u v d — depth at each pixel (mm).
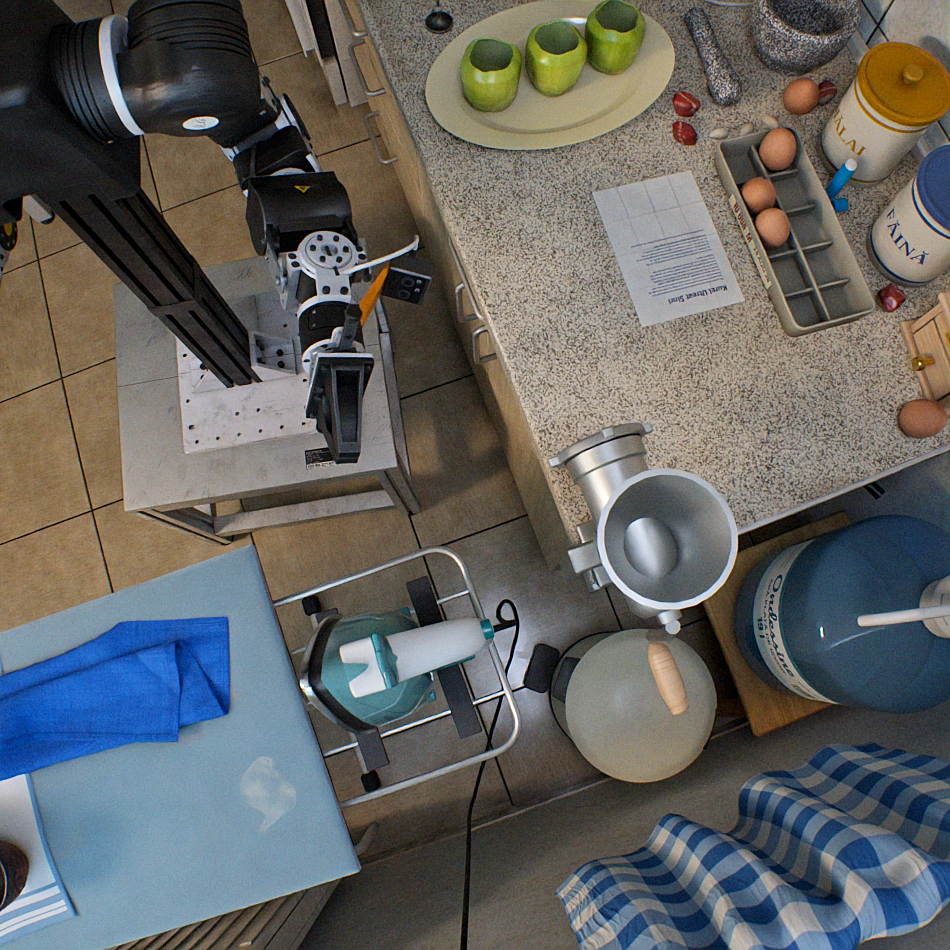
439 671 815
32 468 1754
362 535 1706
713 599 1366
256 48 1991
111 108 585
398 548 1698
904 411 832
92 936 737
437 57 941
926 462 1159
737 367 874
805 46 874
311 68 1972
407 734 1614
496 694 812
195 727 783
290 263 707
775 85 956
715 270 899
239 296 1321
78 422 1775
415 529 1707
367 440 1262
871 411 860
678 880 661
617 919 600
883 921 469
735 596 1366
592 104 943
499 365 1246
